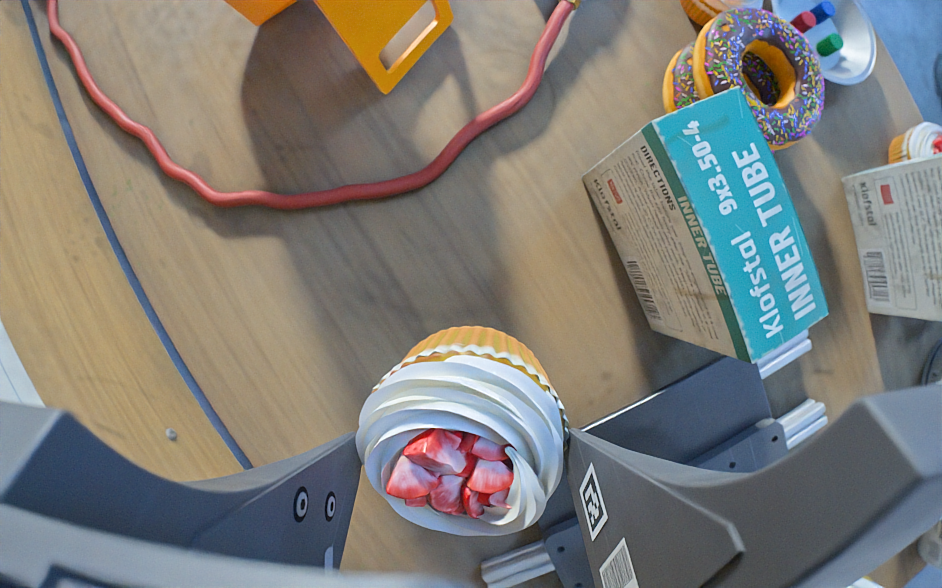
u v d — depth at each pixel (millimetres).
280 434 318
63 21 296
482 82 296
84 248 276
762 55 244
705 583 55
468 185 301
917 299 241
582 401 311
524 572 302
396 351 311
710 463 275
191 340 314
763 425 275
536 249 304
